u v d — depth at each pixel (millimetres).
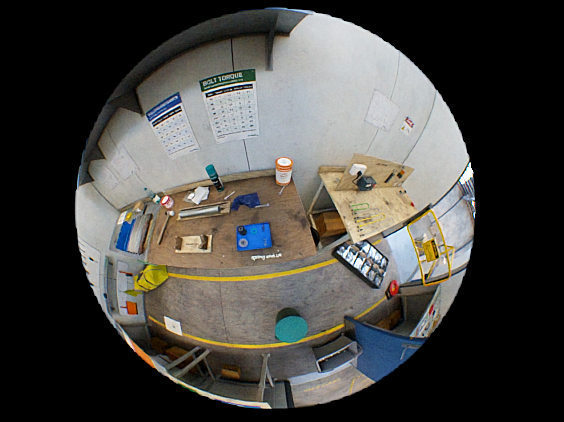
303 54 190
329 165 902
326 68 248
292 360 526
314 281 1151
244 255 554
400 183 846
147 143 363
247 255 555
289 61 234
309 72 285
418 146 515
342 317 835
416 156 602
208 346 555
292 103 451
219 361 421
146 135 317
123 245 421
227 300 1000
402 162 861
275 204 738
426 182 540
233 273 1200
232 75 266
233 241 595
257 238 606
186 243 549
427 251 496
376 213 693
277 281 1166
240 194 786
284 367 450
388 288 892
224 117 458
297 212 704
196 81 229
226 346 614
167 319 621
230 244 584
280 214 696
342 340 549
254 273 1215
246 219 675
